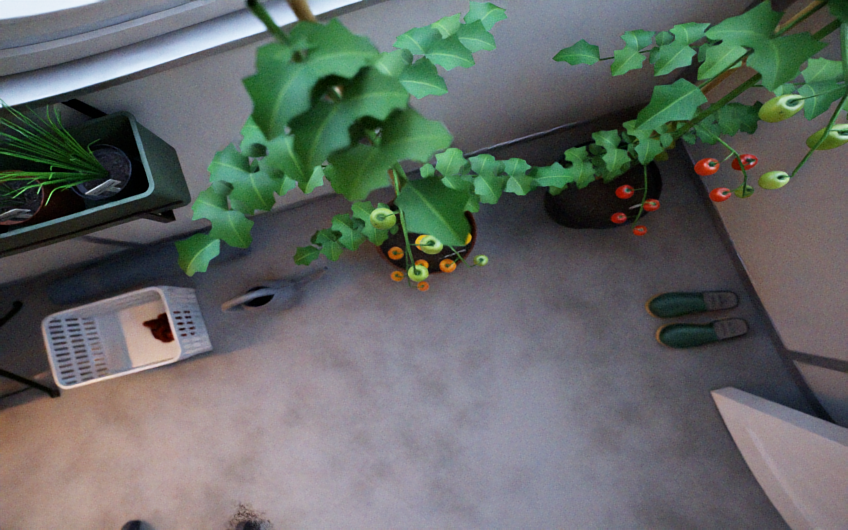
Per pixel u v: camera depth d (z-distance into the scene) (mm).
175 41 659
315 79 284
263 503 1587
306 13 319
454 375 1559
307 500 1572
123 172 784
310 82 285
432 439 1546
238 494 1600
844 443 1017
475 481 1517
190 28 658
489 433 1528
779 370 1449
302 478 1581
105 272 1617
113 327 1712
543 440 1507
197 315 1680
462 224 340
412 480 1540
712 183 1447
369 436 1571
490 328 1562
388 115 303
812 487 1210
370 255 1635
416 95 472
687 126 798
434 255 1364
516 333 1550
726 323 1444
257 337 1651
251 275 1677
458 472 1526
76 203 862
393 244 1382
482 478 1516
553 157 1598
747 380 1456
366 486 1555
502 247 1585
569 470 1488
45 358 1734
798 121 1069
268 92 291
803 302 1268
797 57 422
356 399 1588
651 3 903
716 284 1496
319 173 659
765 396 1446
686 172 1543
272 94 291
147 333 1695
